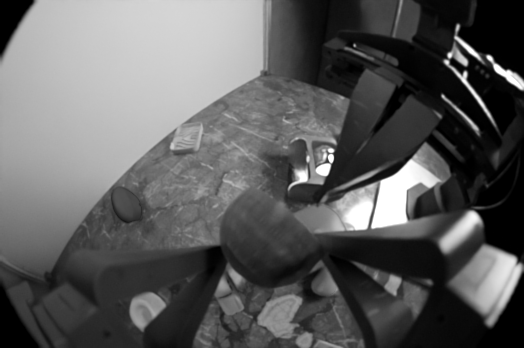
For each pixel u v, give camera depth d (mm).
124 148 391
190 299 51
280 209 63
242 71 675
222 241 70
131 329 173
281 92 673
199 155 456
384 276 248
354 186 79
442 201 239
